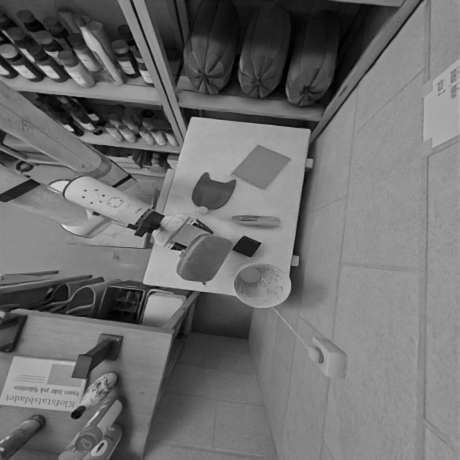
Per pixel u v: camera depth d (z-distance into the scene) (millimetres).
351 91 604
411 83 366
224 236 635
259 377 908
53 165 1615
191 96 731
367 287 366
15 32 659
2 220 1522
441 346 231
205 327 1367
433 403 226
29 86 740
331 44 557
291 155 693
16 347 543
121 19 707
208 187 655
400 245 315
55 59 715
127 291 1315
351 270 422
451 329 225
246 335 1357
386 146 397
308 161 705
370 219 397
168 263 618
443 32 321
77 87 739
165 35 743
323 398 423
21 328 548
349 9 604
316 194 704
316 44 555
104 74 751
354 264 416
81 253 1470
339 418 365
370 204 407
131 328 554
